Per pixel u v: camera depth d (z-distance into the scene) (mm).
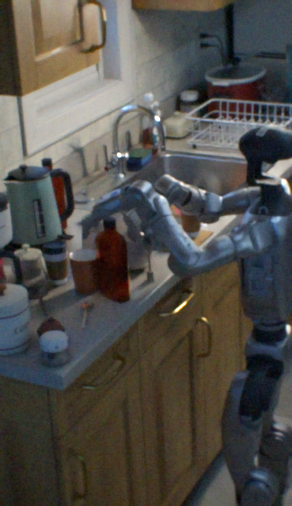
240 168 3285
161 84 3663
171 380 2665
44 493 2239
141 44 3471
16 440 2213
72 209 2735
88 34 2535
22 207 2597
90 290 2398
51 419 2136
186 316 2691
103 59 3375
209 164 3337
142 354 2475
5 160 2820
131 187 2145
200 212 2461
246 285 2316
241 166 3281
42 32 2345
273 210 2251
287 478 2734
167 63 3683
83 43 2520
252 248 2167
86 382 2219
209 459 3029
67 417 2160
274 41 4054
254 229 2180
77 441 2220
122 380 2385
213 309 2886
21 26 2260
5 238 2254
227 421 2419
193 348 2773
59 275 2440
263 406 2367
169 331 2601
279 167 3209
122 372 2379
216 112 3671
